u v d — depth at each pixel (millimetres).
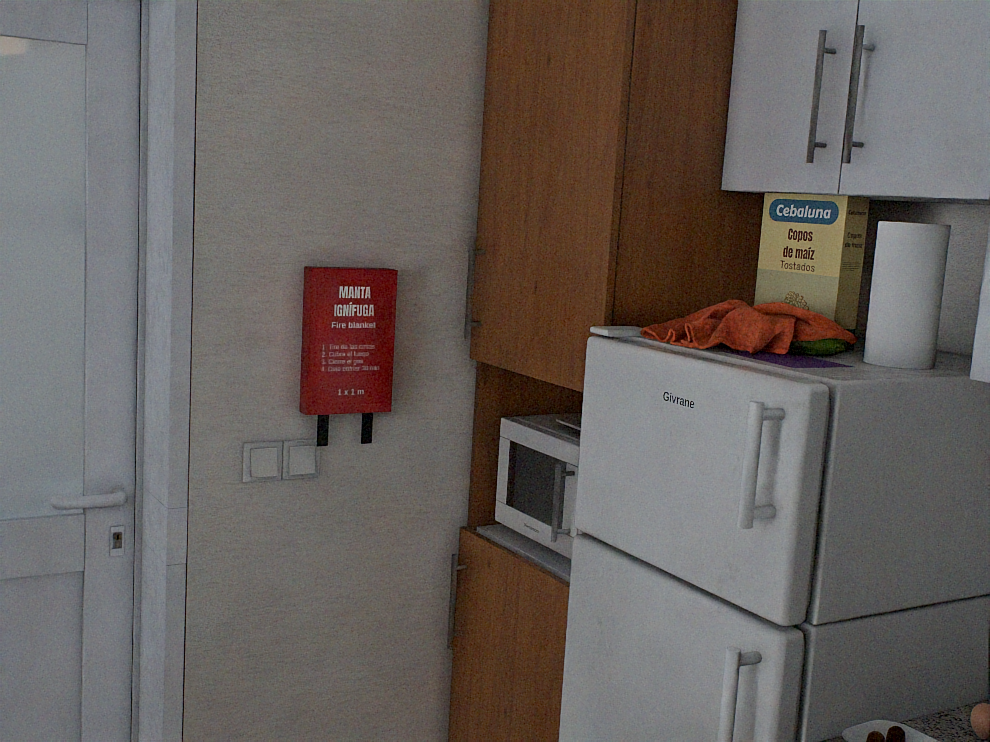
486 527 2690
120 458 2480
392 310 2470
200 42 2227
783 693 1754
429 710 2734
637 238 2198
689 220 2254
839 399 1715
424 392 2592
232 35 2255
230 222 2311
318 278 2375
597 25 2184
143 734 2545
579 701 2189
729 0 2217
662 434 1958
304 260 2401
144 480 2486
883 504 1799
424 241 2532
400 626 2657
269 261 2364
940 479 1857
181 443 2333
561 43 2287
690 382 1893
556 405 2752
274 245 2364
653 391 1975
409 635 2673
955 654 1948
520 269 2437
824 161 2049
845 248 2061
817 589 1759
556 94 2306
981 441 1893
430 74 2477
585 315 2242
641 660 2024
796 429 1697
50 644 2484
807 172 2084
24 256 2340
